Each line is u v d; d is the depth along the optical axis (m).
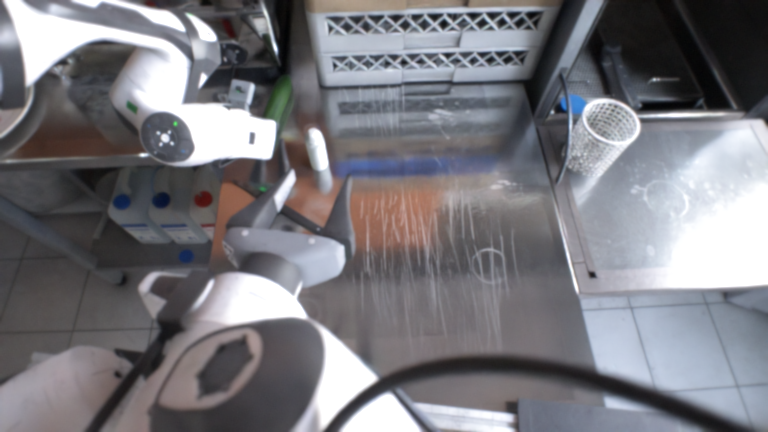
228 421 0.191
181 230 1.427
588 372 0.137
